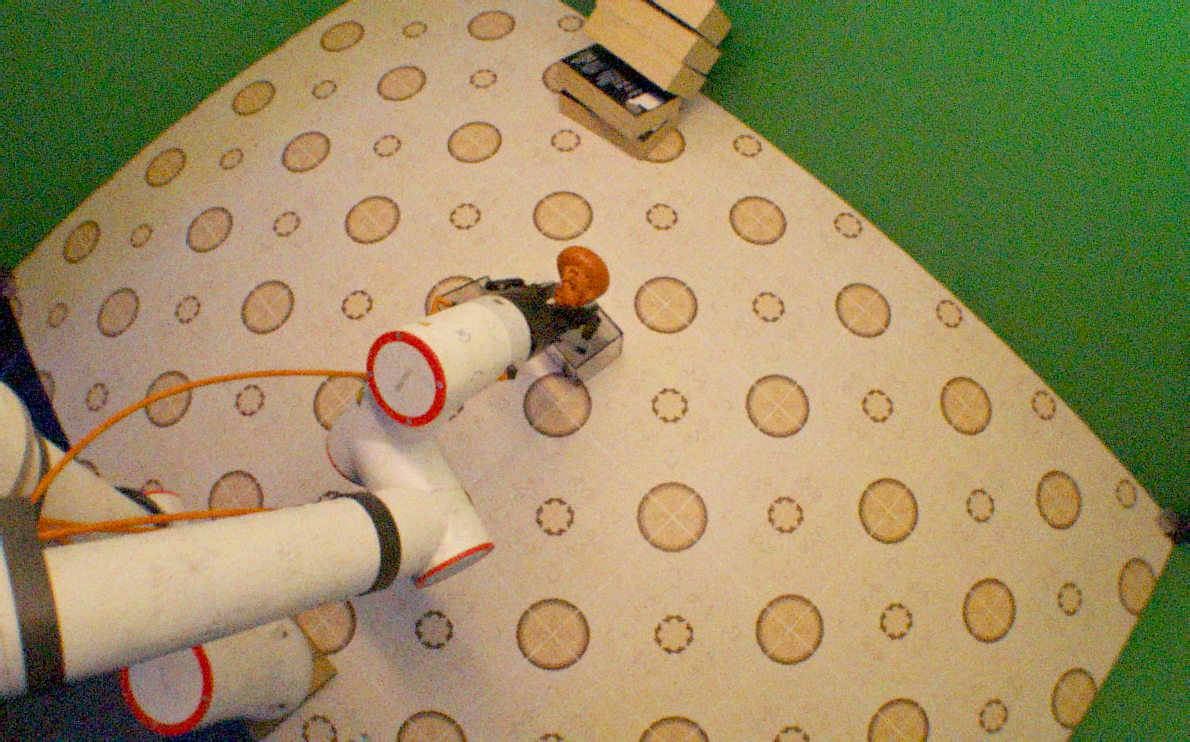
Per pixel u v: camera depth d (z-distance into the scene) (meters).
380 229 0.942
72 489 0.393
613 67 0.930
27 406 1.749
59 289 0.916
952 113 0.688
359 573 0.429
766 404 0.852
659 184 0.969
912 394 0.857
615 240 0.934
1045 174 0.638
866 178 0.888
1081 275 0.687
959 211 0.789
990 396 0.857
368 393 0.523
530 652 0.747
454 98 1.030
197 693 0.515
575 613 0.763
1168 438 0.708
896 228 0.912
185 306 0.901
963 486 0.813
